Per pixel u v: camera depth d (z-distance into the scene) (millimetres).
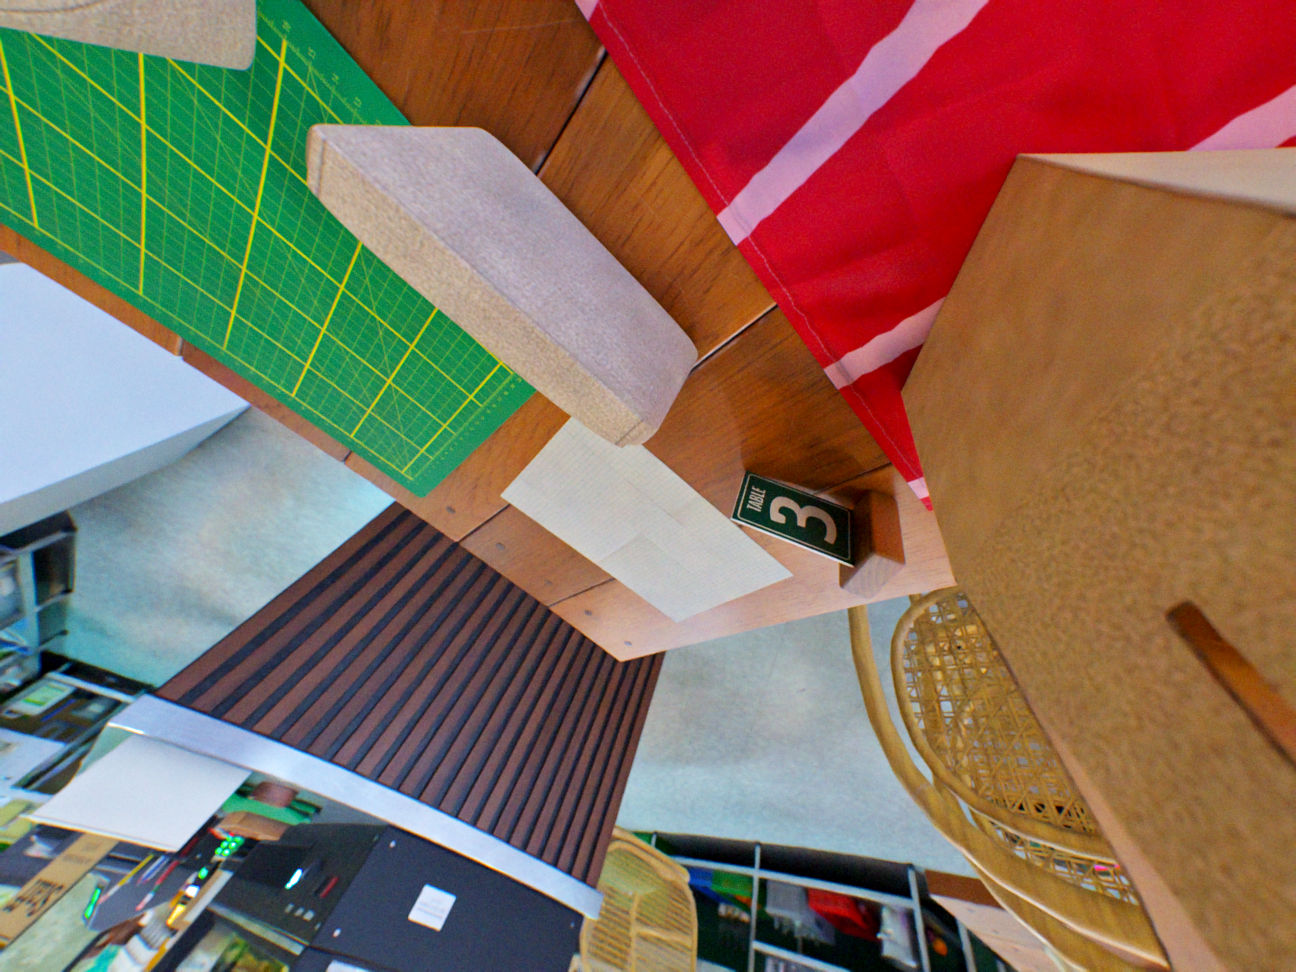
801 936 3569
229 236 306
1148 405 95
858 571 273
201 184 288
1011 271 163
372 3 213
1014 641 118
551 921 1049
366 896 868
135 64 256
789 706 2128
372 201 160
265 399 411
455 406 353
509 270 178
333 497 1943
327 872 954
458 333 307
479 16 204
